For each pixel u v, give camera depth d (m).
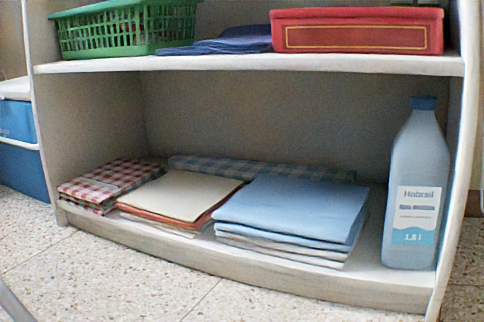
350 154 0.883
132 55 0.706
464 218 0.778
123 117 1.076
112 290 0.644
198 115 1.061
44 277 0.668
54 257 0.744
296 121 0.930
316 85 0.886
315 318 0.552
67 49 0.831
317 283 0.592
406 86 0.787
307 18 0.528
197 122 1.068
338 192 0.694
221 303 0.610
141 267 0.722
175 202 0.753
